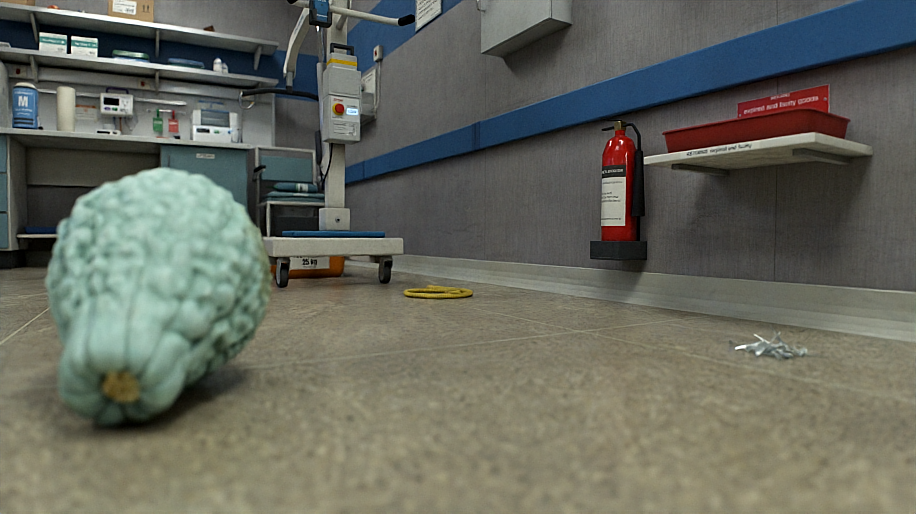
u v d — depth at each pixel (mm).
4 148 3158
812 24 1222
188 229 632
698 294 1545
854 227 1188
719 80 1442
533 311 1526
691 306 1550
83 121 3839
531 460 501
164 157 3624
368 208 3833
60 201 3795
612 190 1679
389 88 3476
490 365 879
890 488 426
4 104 3456
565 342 1074
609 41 1829
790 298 1315
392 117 3441
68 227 631
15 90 3321
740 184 1432
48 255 3767
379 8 3606
